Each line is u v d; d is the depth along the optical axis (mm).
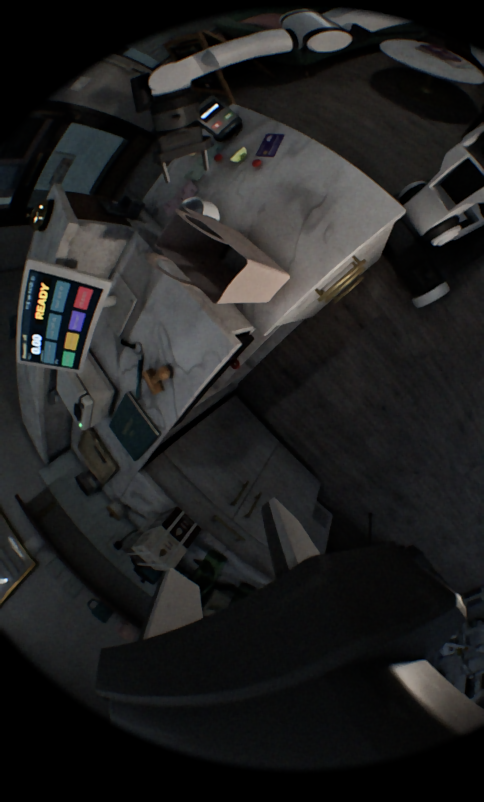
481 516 1426
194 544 781
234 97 759
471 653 1503
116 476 773
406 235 851
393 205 397
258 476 1174
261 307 548
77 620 331
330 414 1436
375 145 818
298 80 635
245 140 390
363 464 1501
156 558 520
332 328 1264
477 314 1033
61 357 359
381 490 1540
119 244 402
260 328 566
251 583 804
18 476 524
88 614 404
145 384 539
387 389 1302
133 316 482
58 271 232
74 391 464
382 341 1223
